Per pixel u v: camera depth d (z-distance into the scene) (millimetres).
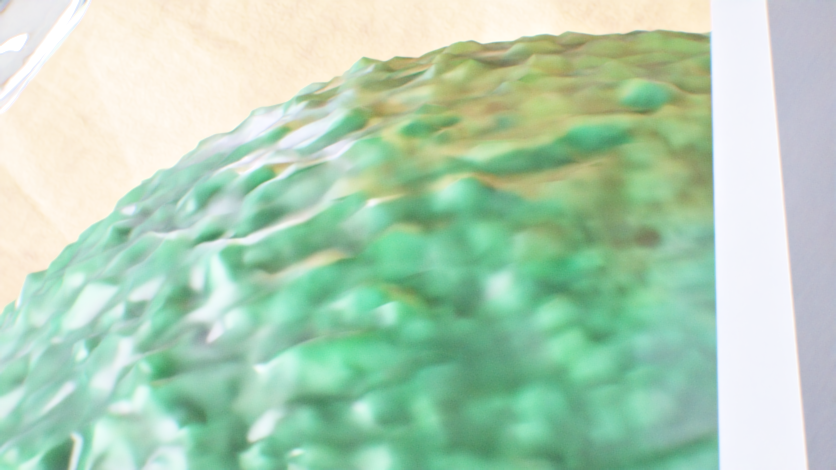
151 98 258
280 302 93
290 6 251
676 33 109
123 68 256
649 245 92
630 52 107
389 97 104
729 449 56
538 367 88
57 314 102
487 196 94
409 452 87
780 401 55
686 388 87
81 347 98
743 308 61
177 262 98
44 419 96
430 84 104
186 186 105
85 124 260
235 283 95
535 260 91
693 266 91
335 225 96
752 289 62
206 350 93
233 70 255
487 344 89
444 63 107
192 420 91
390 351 90
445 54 110
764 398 56
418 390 88
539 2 248
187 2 252
